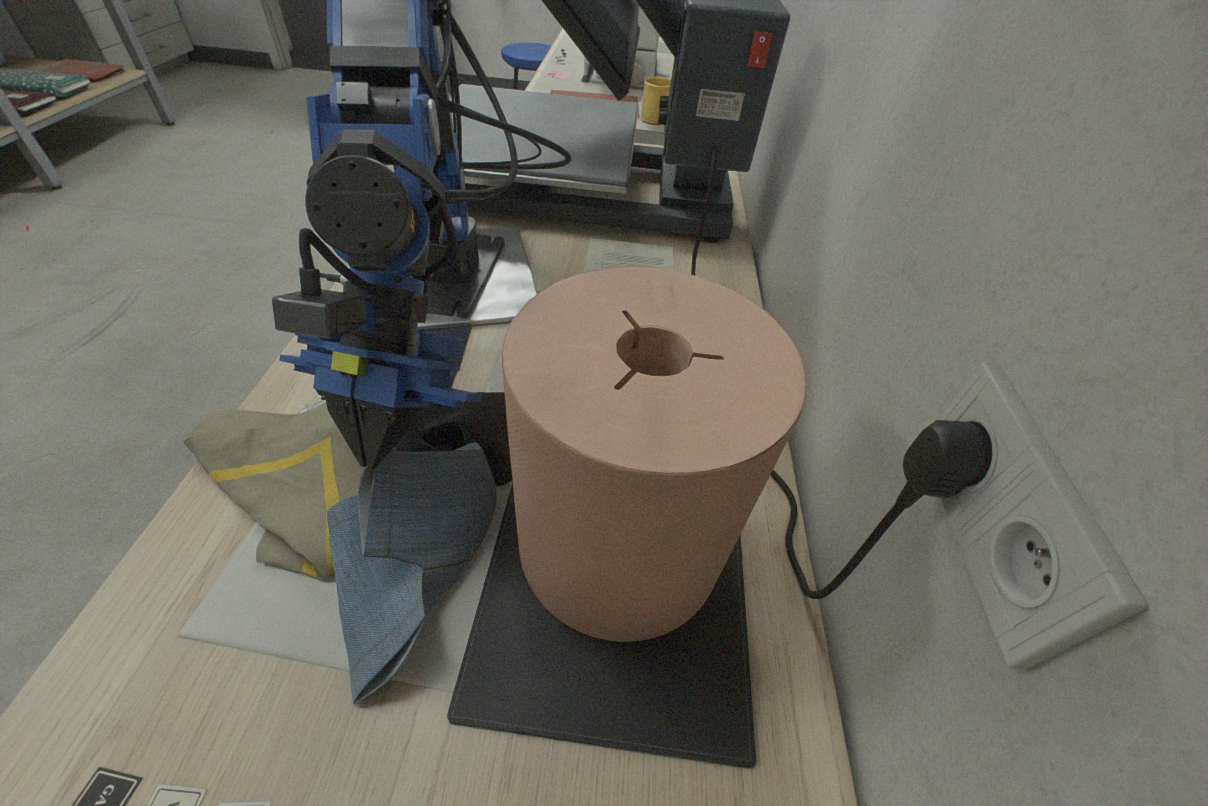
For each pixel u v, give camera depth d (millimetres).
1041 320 299
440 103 471
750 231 1047
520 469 373
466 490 512
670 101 774
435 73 593
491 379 694
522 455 355
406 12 437
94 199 2424
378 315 419
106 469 1472
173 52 3536
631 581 388
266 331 1901
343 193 338
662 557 363
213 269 2128
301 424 599
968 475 317
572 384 334
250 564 504
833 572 520
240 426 611
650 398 331
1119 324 252
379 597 458
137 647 449
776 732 439
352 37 426
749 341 376
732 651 476
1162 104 244
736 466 301
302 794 390
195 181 2601
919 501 393
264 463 570
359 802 389
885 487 443
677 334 376
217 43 3686
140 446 1532
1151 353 236
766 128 1012
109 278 2043
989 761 300
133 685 430
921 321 418
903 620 396
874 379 482
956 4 420
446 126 636
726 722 437
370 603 454
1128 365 245
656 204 965
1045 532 266
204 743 407
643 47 1599
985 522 309
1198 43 231
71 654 442
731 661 470
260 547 507
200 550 510
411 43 430
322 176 335
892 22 529
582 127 1007
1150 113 249
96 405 1622
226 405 1657
